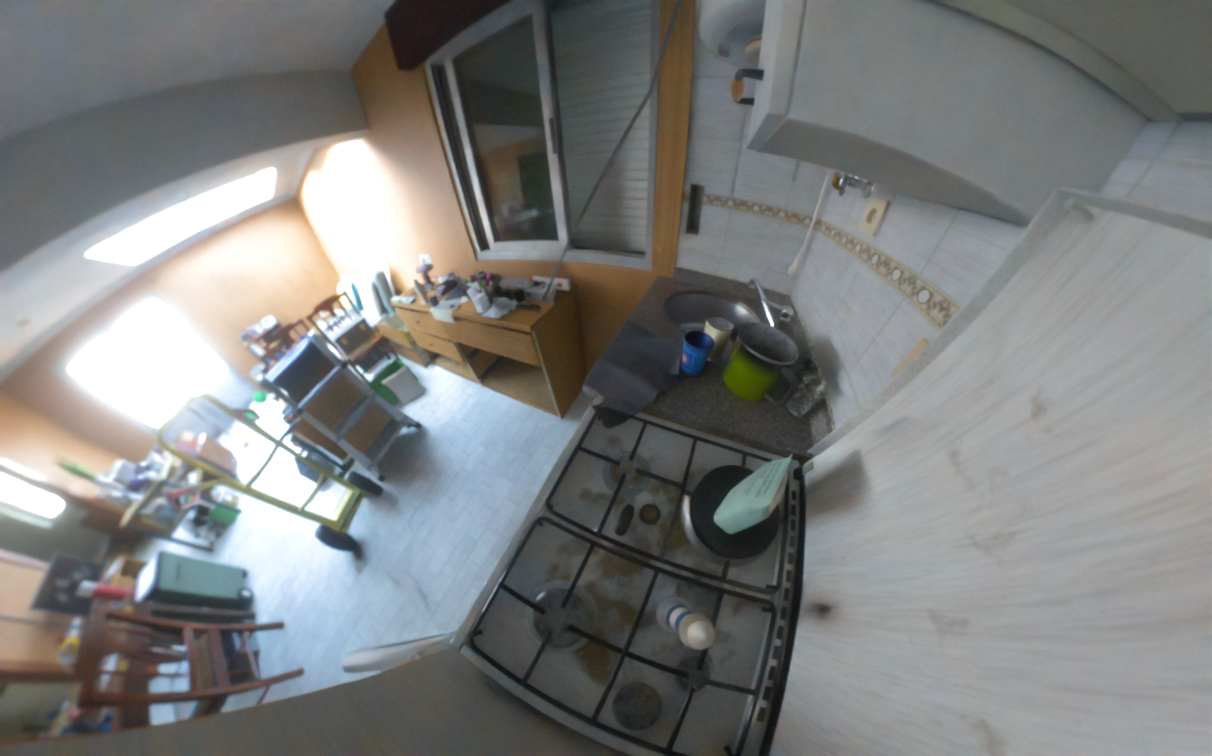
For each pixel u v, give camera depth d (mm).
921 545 121
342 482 954
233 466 1148
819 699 120
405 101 640
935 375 158
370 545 960
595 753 152
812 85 85
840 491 276
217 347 1280
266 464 570
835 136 114
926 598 91
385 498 1171
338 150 938
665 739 165
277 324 2027
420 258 1599
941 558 96
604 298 1256
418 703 126
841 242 449
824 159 203
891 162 112
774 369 437
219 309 1212
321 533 759
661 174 696
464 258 1422
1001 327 81
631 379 570
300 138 493
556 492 451
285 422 896
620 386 577
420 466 1341
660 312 804
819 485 333
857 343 369
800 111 104
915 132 66
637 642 270
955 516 98
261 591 578
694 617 206
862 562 182
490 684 220
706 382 578
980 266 107
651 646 264
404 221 1340
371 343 1679
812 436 450
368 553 927
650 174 716
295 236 1883
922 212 183
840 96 80
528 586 332
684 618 208
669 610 269
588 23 400
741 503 277
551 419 1582
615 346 677
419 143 832
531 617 283
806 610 225
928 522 123
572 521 378
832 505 282
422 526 1081
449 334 1373
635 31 398
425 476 1295
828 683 126
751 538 333
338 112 576
